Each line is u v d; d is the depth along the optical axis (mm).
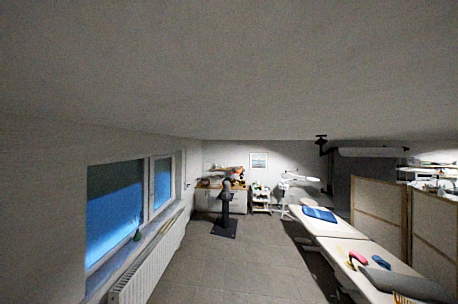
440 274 935
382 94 263
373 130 889
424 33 119
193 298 1093
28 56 155
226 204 2004
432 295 760
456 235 848
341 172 2399
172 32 120
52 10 101
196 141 2553
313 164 2696
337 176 2406
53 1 95
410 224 1161
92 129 696
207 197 2425
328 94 264
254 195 2627
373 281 838
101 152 744
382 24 111
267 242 1726
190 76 198
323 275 1294
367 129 836
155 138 1245
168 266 1378
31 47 140
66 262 595
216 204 2405
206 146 2953
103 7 99
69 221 604
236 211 2363
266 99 296
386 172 2318
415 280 832
